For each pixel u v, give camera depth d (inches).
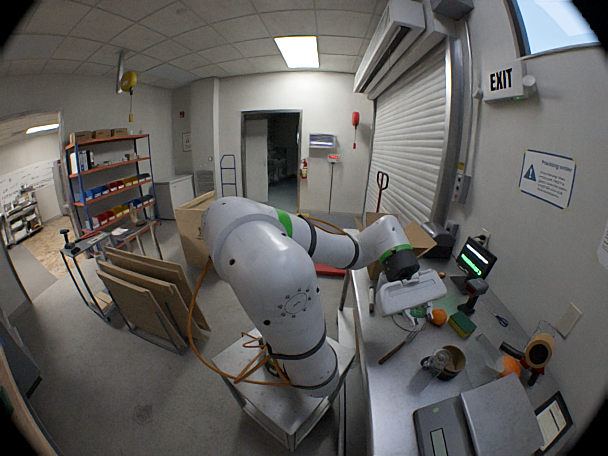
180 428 26.56
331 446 27.49
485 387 9.44
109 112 81.76
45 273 56.45
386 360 18.27
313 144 143.32
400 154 80.81
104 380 29.14
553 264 13.88
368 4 43.39
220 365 23.89
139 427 22.18
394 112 86.18
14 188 63.93
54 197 133.42
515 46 12.93
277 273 7.22
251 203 13.16
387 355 18.64
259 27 64.63
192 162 163.53
